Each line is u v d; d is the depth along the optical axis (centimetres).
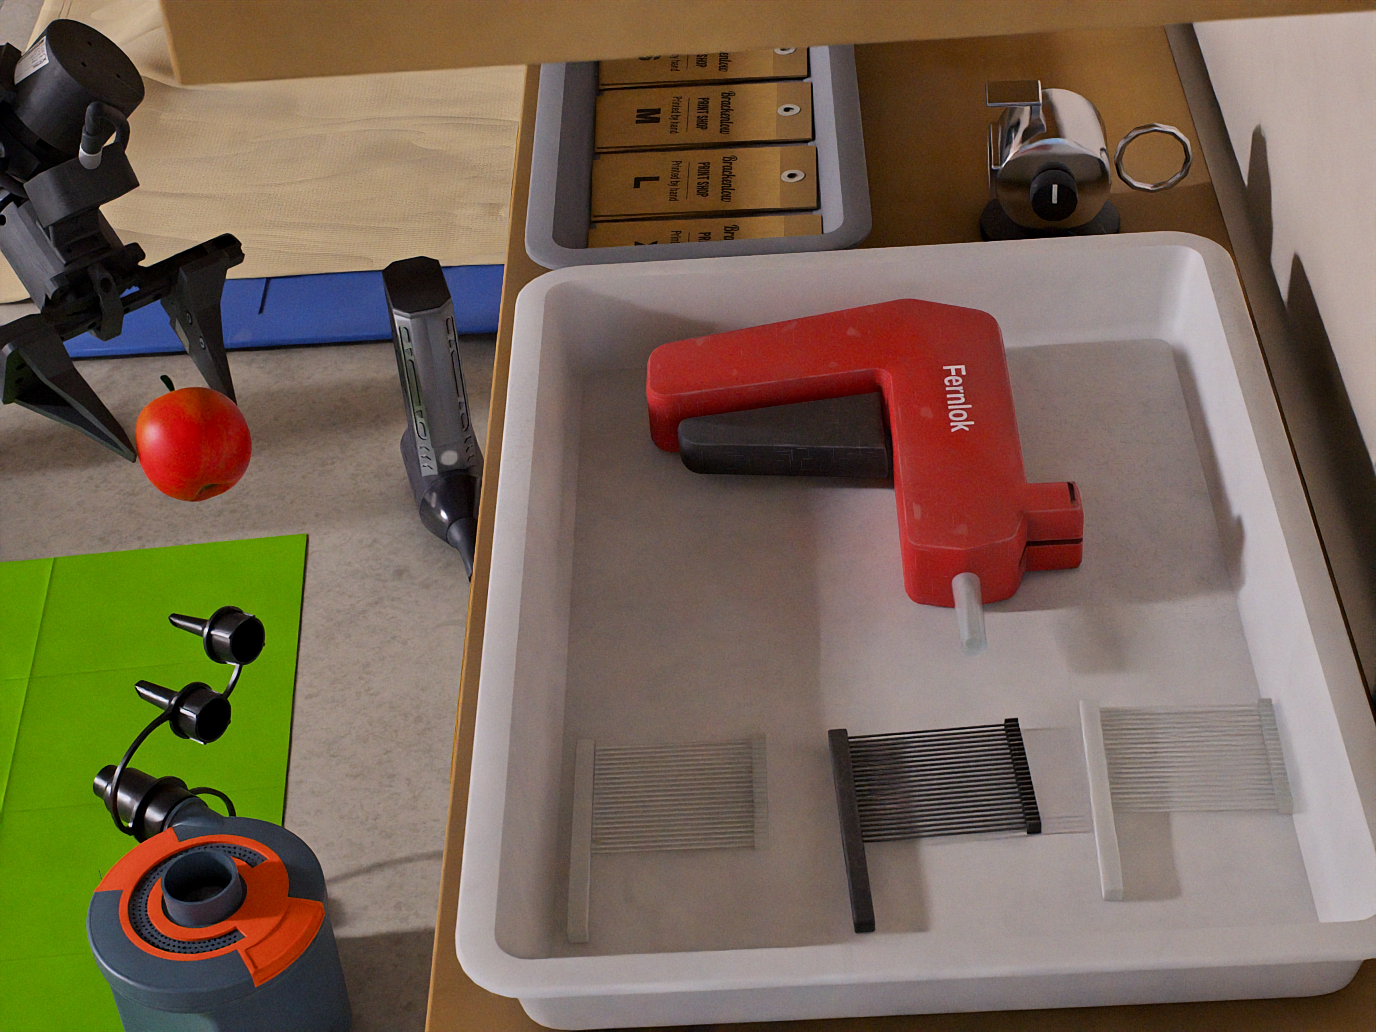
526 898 68.1
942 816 70.9
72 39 134.8
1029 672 75.2
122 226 173.6
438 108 183.6
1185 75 109.7
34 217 135.4
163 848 115.9
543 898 69.4
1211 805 70.5
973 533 76.3
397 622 141.4
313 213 173.4
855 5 43.8
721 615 78.2
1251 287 96.8
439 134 180.6
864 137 100.8
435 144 179.6
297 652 140.0
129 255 135.4
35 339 131.7
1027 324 88.3
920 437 80.2
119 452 134.2
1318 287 84.6
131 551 148.0
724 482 83.4
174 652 140.6
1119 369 86.8
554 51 44.3
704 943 67.8
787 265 87.5
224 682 138.4
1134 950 62.5
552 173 94.4
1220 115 101.5
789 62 104.7
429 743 133.6
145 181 178.1
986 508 77.2
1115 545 79.5
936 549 76.1
